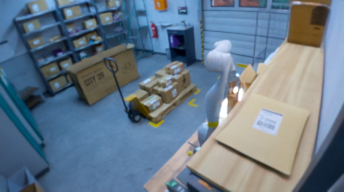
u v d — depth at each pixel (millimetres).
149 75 4444
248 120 597
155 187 1025
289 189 400
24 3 3357
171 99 3092
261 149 495
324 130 474
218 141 570
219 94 792
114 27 5468
